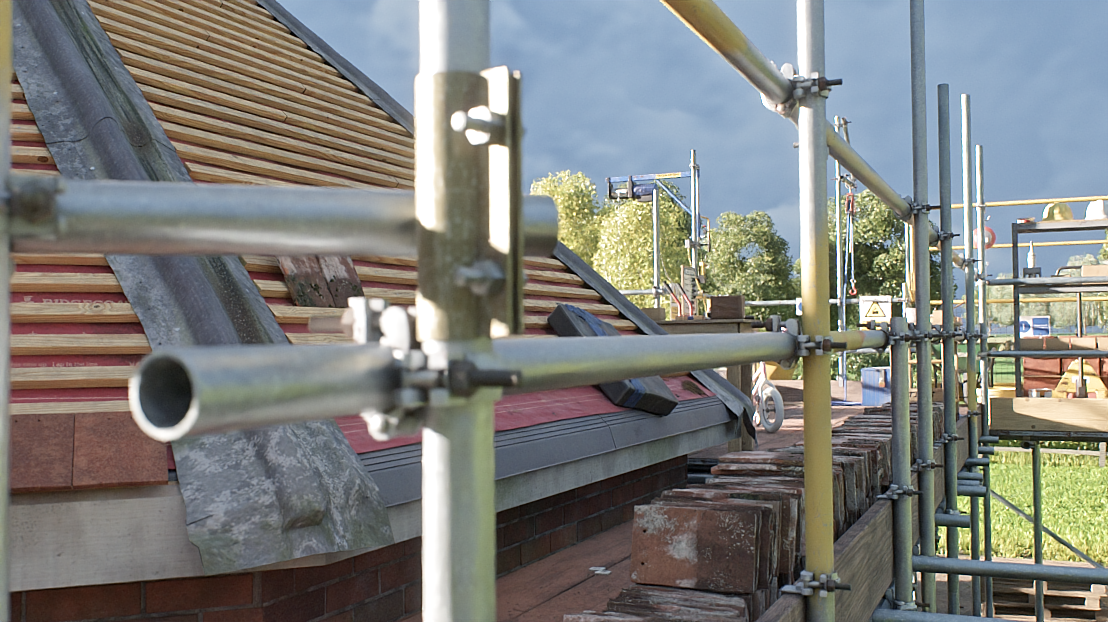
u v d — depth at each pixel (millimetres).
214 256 2664
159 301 2463
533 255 836
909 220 3810
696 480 5553
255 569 2146
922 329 3746
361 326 771
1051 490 22511
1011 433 7652
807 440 1949
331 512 2176
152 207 718
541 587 2861
